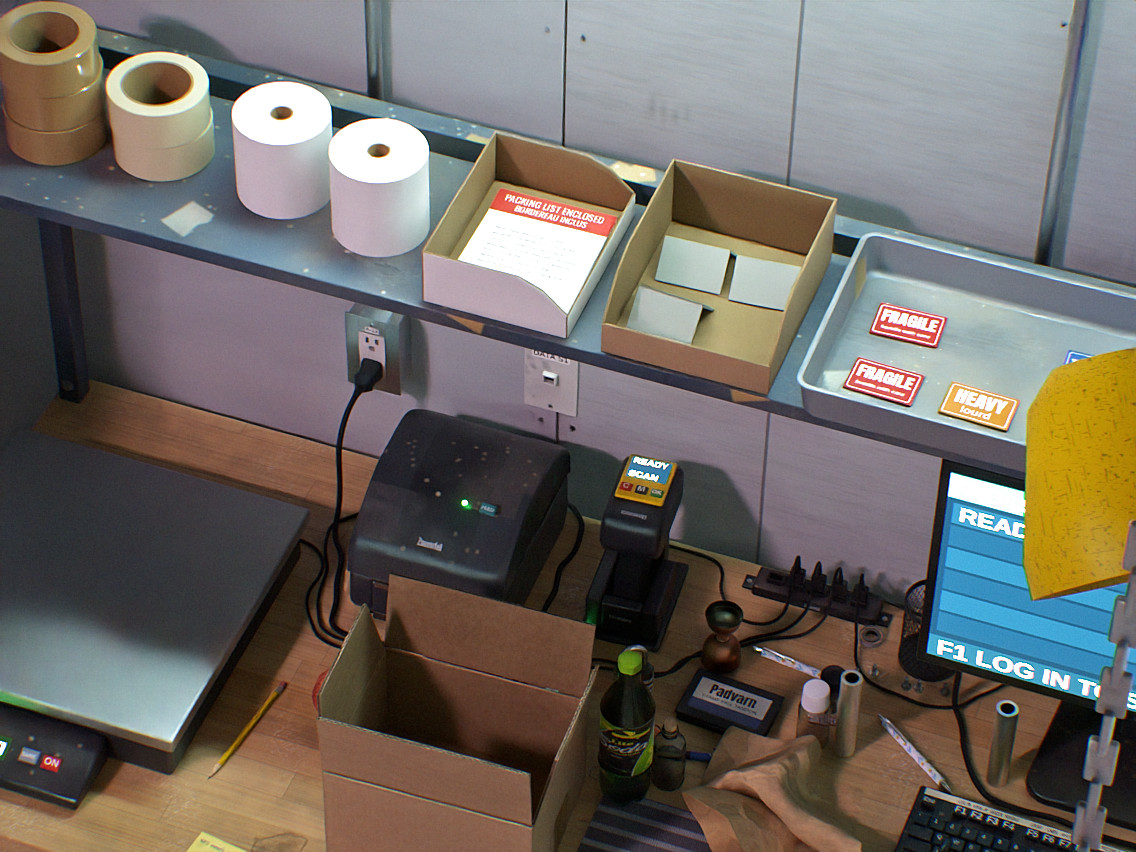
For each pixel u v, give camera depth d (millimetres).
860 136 3681
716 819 3792
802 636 4065
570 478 4207
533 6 3724
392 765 3654
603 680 4007
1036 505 2032
